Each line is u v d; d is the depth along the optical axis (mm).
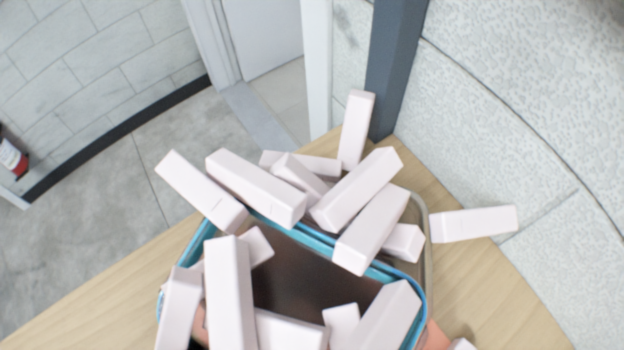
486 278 310
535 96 197
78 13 941
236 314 190
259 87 1665
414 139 378
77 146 1392
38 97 1057
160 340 194
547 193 230
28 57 900
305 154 399
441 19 238
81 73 1143
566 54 155
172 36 1321
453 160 332
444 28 241
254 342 195
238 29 1382
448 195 362
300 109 1573
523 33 177
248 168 267
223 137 1515
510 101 222
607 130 150
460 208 353
